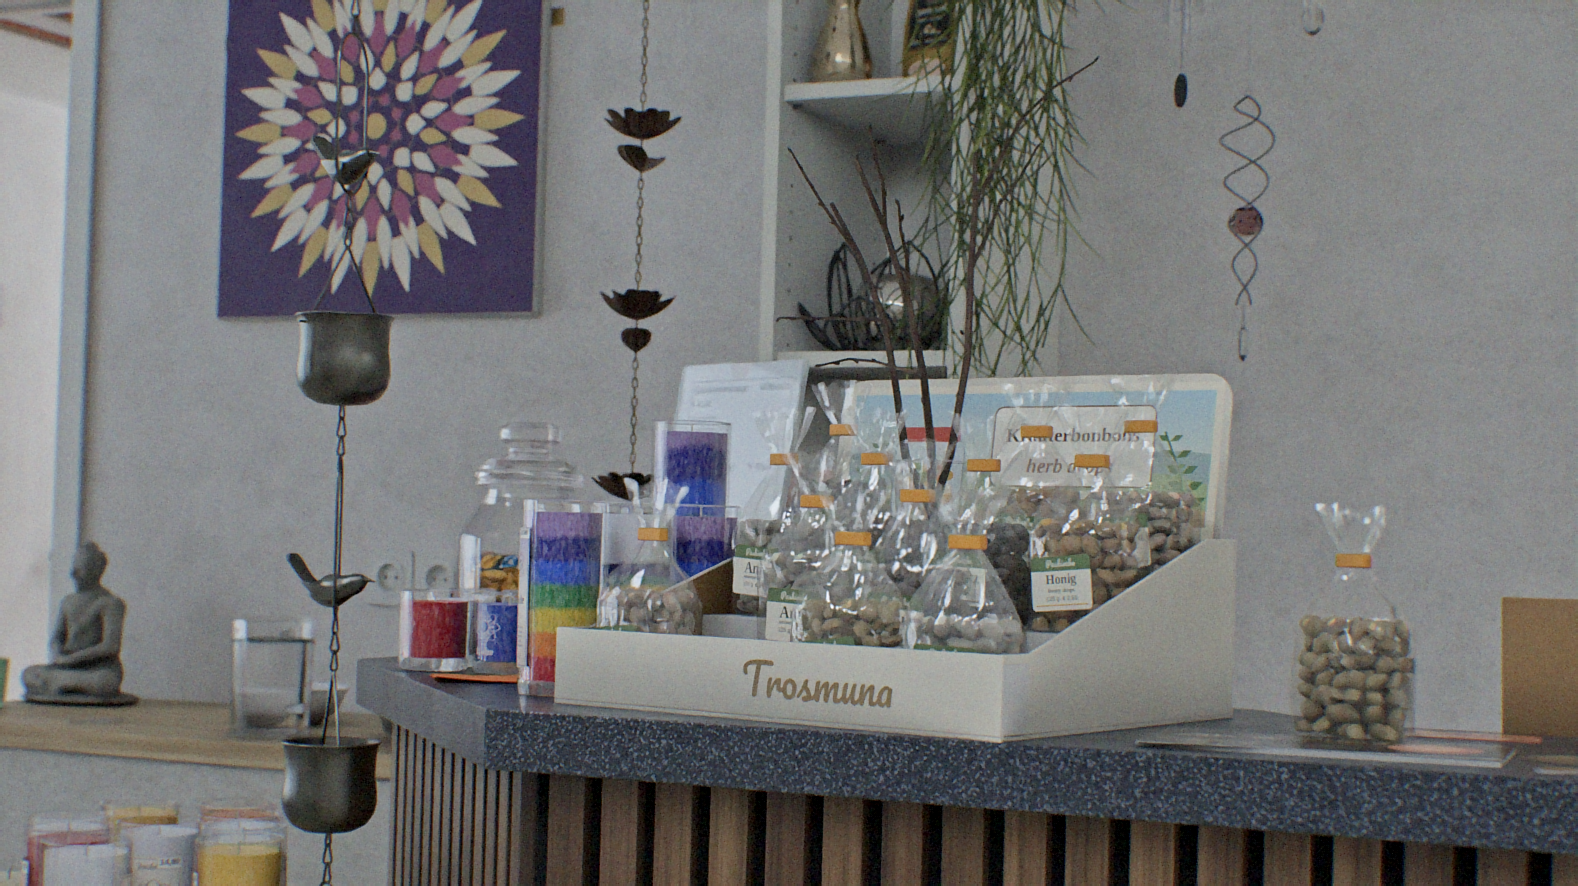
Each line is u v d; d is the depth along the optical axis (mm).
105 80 3660
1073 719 1455
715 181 3196
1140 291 2934
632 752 1491
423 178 3369
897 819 1444
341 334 1662
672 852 1509
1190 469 1663
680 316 3209
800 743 1441
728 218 3185
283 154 3476
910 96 2733
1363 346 2814
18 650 4815
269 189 3484
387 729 2963
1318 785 1306
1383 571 2792
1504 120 2756
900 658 1431
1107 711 1489
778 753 1447
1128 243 2944
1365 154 2823
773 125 2771
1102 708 1484
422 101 3376
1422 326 2785
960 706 1403
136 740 2979
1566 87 2727
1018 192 2595
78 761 3037
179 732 3021
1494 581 2737
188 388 3563
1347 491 2814
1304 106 2857
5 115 4761
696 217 3206
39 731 3047
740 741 1459
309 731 3086
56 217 4910
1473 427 2755
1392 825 1288
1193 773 1336
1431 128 2791
